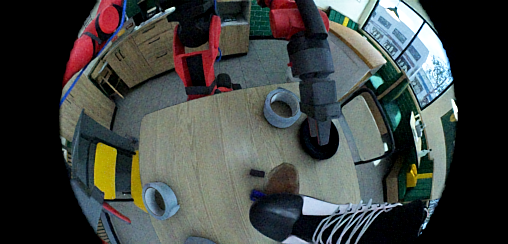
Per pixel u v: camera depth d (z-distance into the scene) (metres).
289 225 0.113
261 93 0.372
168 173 0.235
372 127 0.373
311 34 0.128
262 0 0.242
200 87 0.383
